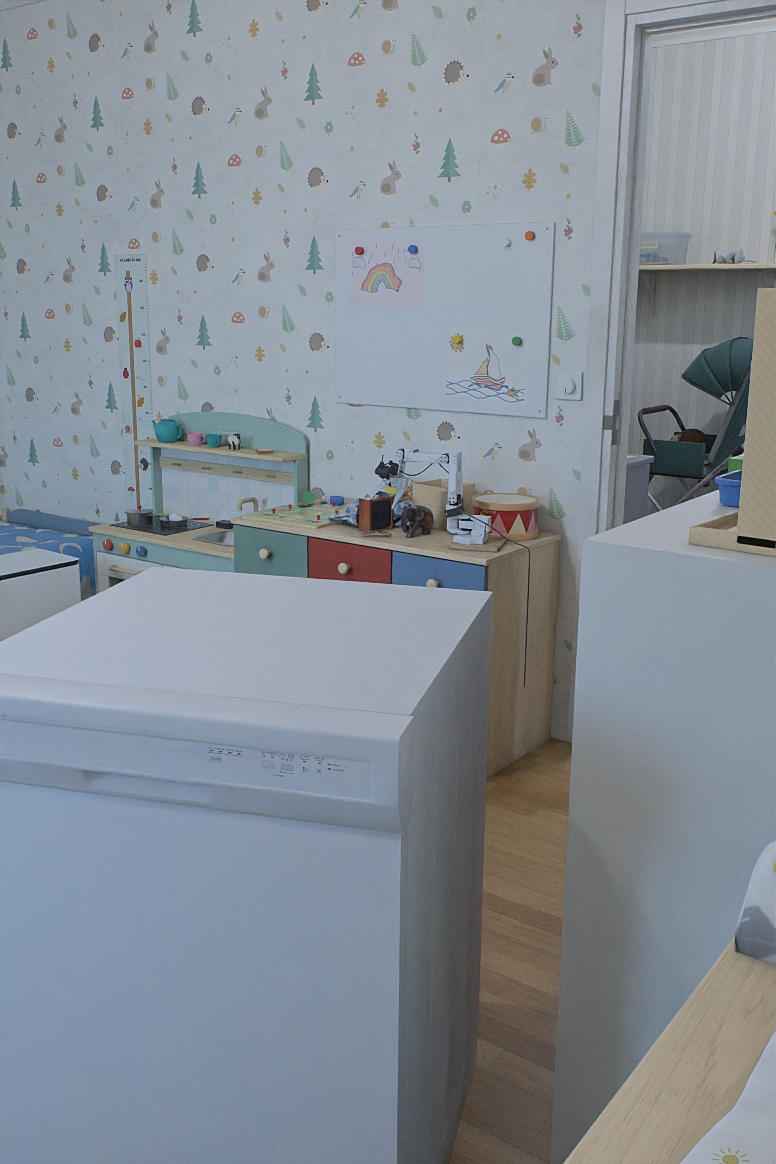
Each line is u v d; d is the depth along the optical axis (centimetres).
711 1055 65.0
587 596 136.3
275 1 357.2
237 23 367.9
